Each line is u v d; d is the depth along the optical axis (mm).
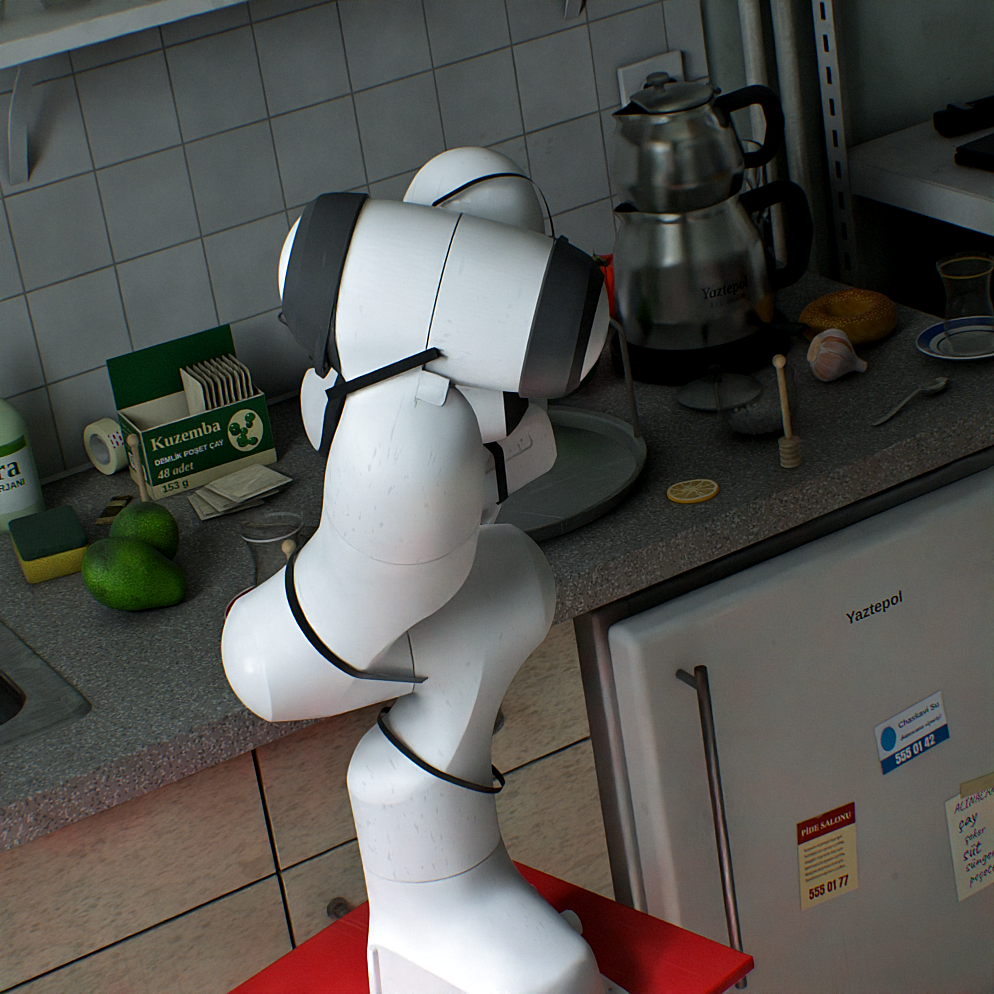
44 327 2667
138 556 2356
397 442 1688
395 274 1672
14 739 2193
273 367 2815
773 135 2702
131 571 2350
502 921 1996
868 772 2551
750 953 2538
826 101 3073
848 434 2517
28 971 2200
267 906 2306
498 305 1670
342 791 2313
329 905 2338
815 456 2482
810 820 2528
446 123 2840
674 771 2424
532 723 2400
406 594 1801
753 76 3000
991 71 3222
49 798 2119
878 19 3111
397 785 1958
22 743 2192
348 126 2780
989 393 2556
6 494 2589
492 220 1718
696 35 2974
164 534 2405
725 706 2434
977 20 3189
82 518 2613
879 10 3108
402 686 1929
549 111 2903
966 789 2626
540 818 2436
